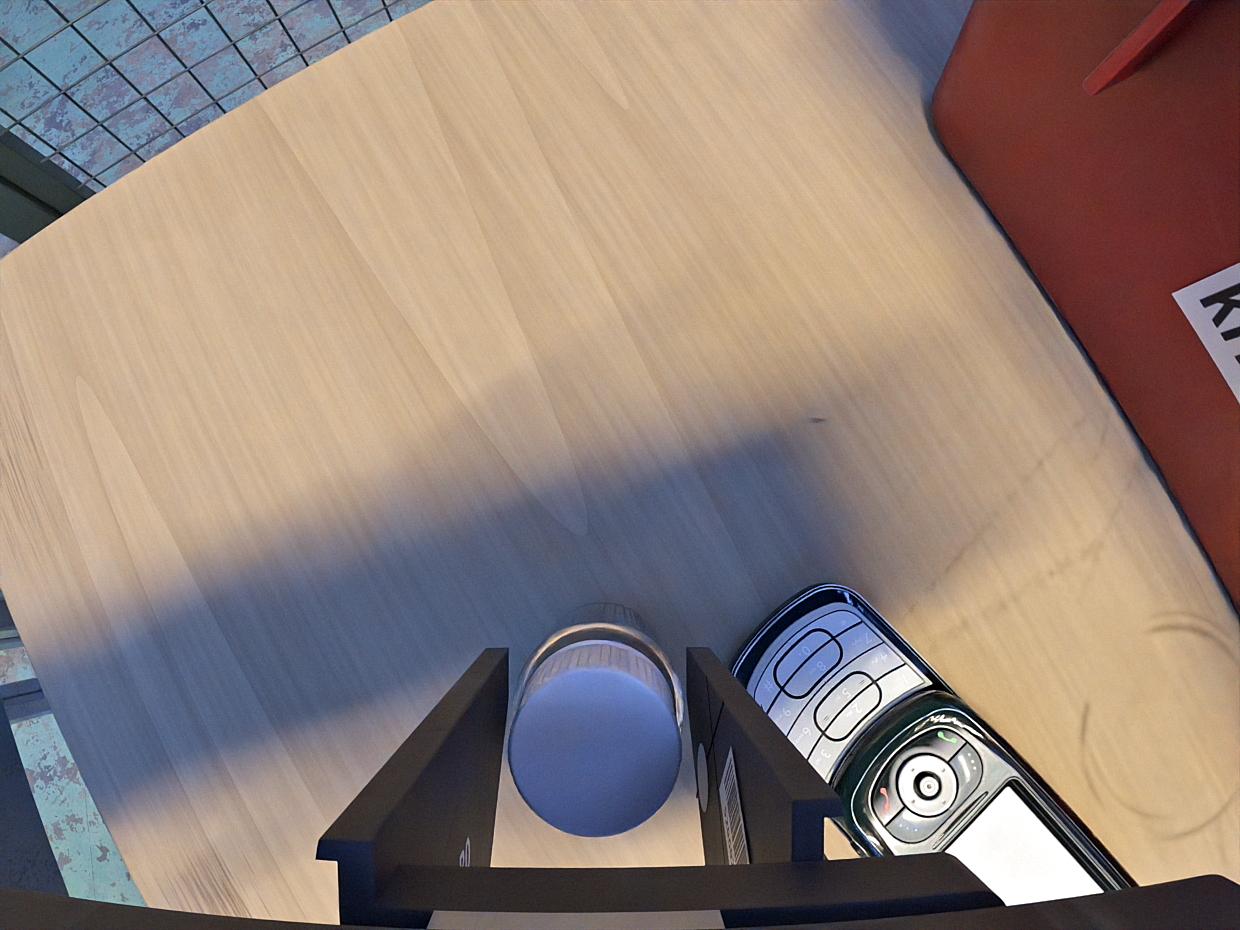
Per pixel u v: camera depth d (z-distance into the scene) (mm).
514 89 204
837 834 174
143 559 186
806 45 206
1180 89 115
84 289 197
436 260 197
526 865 174
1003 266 195
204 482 189
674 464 188
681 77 204
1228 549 169
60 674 181
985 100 168
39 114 1200
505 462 189
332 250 197
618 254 196
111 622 183
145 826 176
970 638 181
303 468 189
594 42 206
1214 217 124
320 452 189
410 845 59
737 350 192
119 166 1179
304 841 175
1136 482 186
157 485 189
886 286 195
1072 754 176
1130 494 186
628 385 191
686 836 175
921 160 200
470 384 192
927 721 159
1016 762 154
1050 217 171
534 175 200
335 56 207
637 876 54
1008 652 180
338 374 192
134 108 1196
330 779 177
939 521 185
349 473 189
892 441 188
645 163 200
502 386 191
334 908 173
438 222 198
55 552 186
